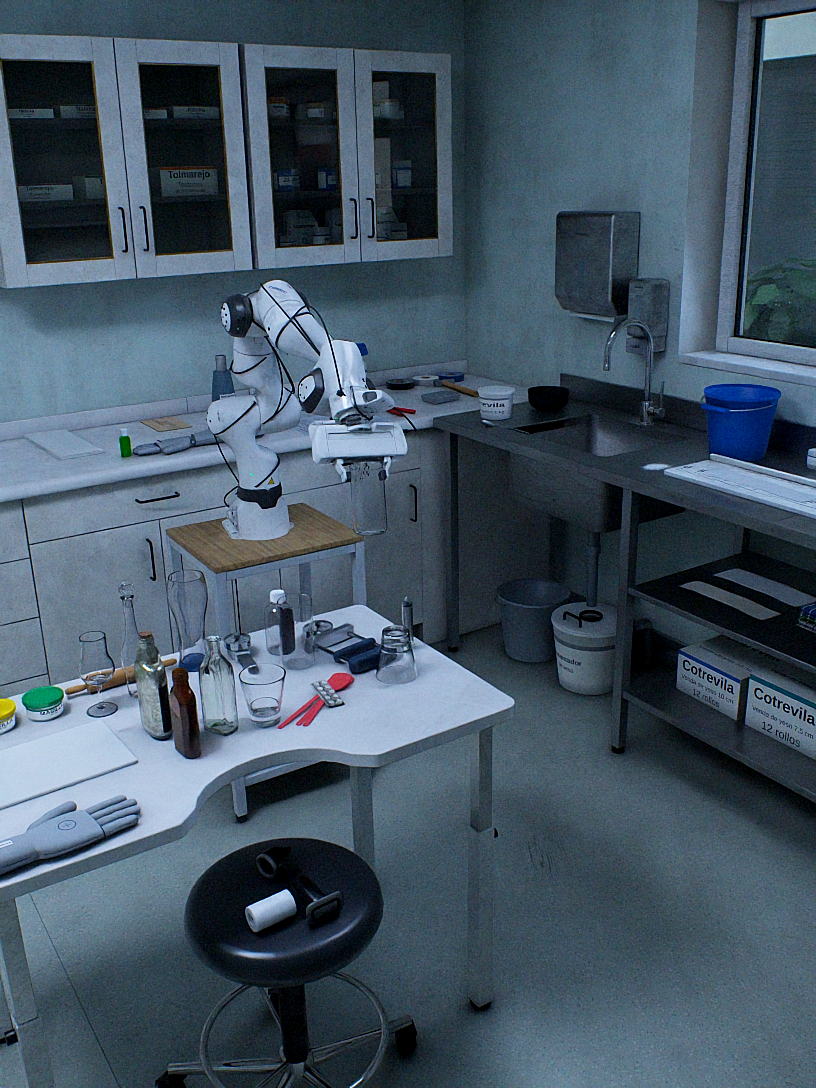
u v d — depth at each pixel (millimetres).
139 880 2634
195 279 3648
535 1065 2052
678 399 3392
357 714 1916
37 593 3042
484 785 2013
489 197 4041
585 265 3478
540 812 2884
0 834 1578
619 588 3003
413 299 4169
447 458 3631
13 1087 2020
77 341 3480
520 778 3050
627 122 3362
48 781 1704
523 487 3393
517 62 3747
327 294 3951
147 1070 2058
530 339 4005
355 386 2135
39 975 2315
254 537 2793
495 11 3790
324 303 3954
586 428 3607
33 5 3127
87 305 3466
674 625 3650
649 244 3391
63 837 1521
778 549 3195
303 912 1737
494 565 4020
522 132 3802
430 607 3898
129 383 3618
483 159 4024
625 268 3414
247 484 2763
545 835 2782
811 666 2476
